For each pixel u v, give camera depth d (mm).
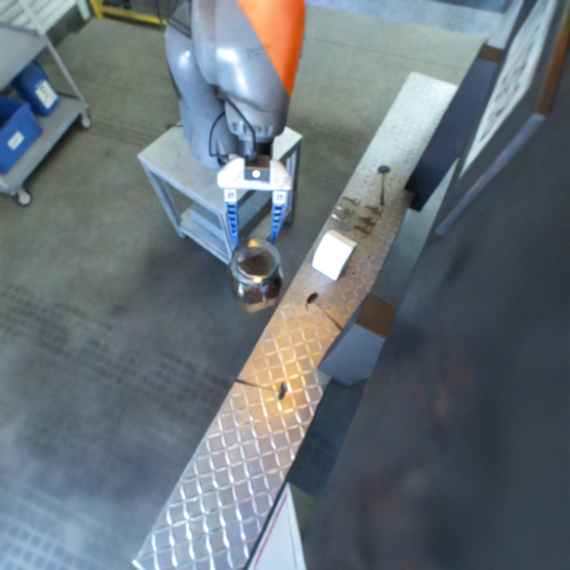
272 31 408
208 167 1172
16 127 1674
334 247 894
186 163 1179
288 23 411
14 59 1542
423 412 222
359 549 216
